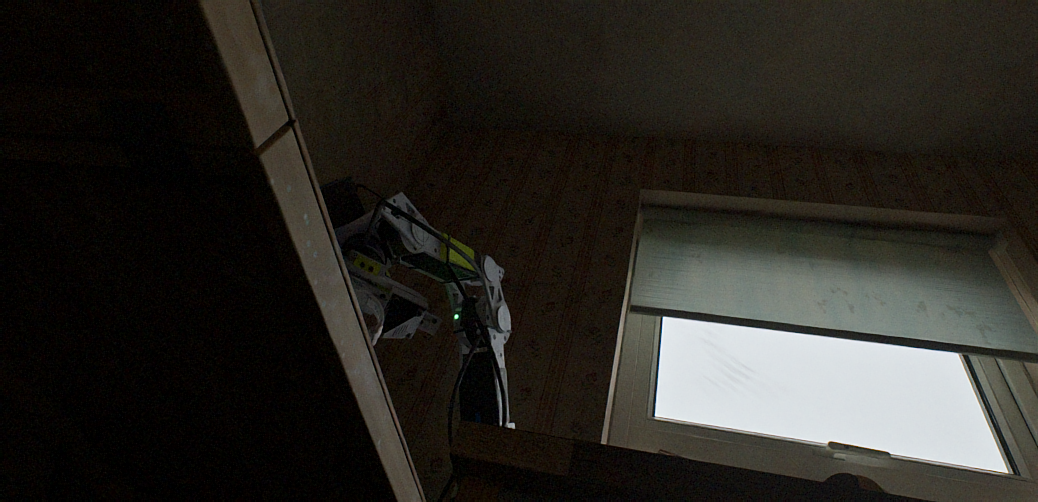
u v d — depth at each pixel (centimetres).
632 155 194.6
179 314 54.9
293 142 37.2
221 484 81.1
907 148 183.0
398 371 130.7
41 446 80.1
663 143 199.2
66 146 37.9
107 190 45.8
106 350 63.7
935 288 148.4
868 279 152.9
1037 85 162.7
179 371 62.4
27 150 39.2
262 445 69.1
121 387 69.0
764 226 170.5
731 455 130.8
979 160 177.8
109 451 84.4
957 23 158.1
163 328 57.4
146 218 46.8
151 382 66.0
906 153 183.9
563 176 187.7
